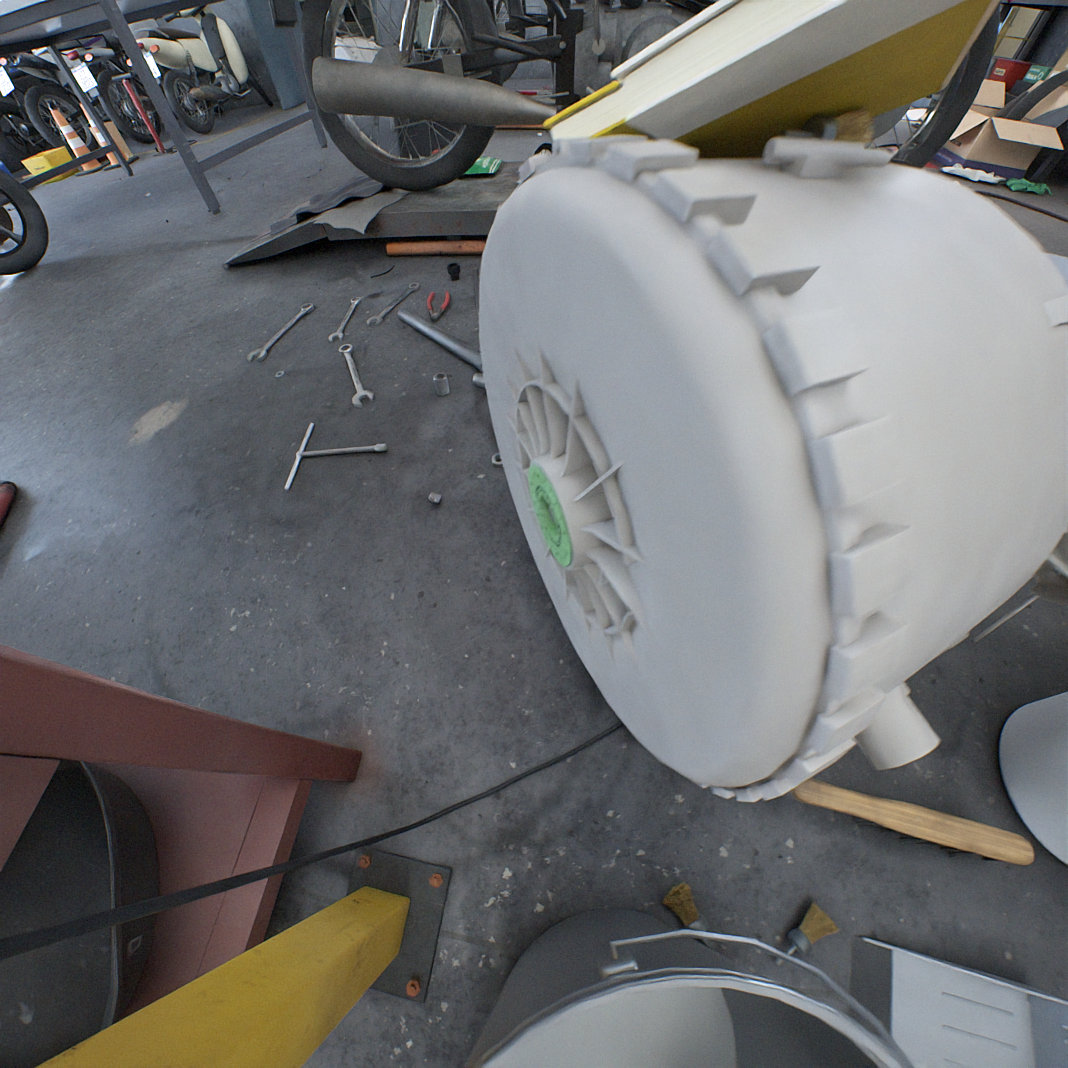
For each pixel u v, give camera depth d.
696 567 0.196
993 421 0.162
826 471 0.128
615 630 0.351
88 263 1.616
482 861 0.455
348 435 0.839
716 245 0.136
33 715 0.158
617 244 0.164
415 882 0.439
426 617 0.624
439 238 1.372
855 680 0.147
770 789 0.222
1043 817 0.395
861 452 0.126
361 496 0.751
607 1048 0.351
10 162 3.742
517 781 0.502
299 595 0.650
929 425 0.150
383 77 0.858
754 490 0.144
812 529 0.140
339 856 0.458
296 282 1.259
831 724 0.161
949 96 0.827
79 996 0.281
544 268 0.235
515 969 0.357
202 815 0.366
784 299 0.142
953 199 0.195
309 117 2.218
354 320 1.089
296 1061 0.210
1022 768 0.424
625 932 0.308
